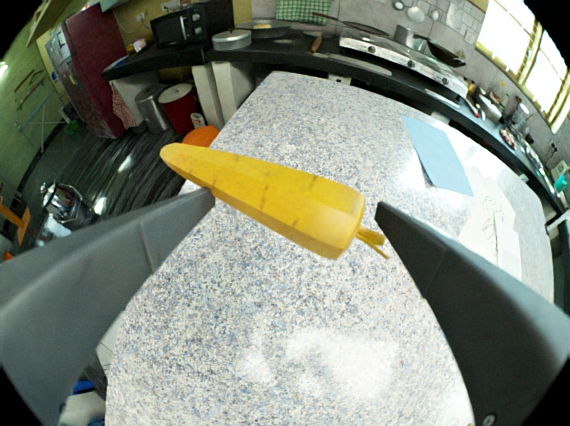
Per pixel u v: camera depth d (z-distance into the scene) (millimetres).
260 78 1029
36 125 1476
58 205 853
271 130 489
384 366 253
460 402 170
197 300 307
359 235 82
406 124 536
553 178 544
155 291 308
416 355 255
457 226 375
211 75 1027
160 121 1549
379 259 344
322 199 74
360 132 498
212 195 96
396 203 399
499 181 464
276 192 78
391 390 228
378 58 770
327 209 73
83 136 1786
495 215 391
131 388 207
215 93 1157
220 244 354
